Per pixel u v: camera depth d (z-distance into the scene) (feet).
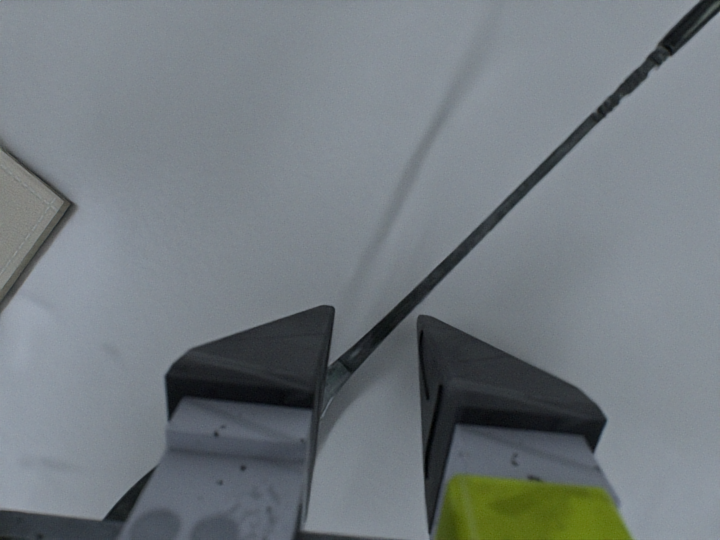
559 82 0.502
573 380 0.467
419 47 0.527
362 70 0.533
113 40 0.581
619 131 0.488
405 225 0.507
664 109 0.484
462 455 0.247
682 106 0.482
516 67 0.510
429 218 0.504
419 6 0.533
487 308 0.486
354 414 0.491
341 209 0.518
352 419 0.491
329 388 0.466
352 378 0.496
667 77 0.488
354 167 0.521
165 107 0.561
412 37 0.530
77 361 0.539
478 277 0.490
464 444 0.252
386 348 0.495
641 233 0.474
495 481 0.208
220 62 0.558
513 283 0.485
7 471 0.536
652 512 0.444
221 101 0.552
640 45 0.495
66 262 0.555
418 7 0.533
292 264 0.518
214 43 0.562
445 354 0.341
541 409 0.265
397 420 0.485
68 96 0.581
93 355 0.537
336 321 0.505
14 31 0.603
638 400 0.457
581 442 0.262
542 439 0.262
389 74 0.528
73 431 0.530
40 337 0.549
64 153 0.572
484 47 0.517
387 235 0.508
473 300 0.489
